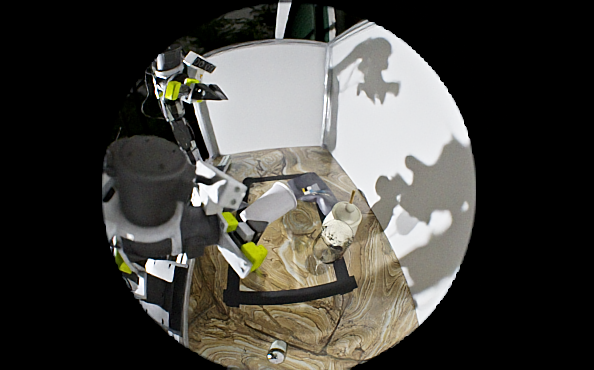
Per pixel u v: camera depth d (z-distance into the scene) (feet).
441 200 0.443
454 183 0.330
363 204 1.399
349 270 0.862
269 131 2.354
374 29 0.360
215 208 0.428
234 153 2.559
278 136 2.453
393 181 0.948
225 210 0.627
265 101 1.928
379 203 1.180
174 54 0.235
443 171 0.413
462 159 0.245
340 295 0.715
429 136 0.476
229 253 0.399
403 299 0.528
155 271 0.575
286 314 0.636
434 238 0.473
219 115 1.944
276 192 0.764
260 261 0.404
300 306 0.682
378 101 0.886
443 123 0.323
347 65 1.094
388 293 0.624
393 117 0.777
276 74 1.596
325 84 1.750
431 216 0.528
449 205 0.373
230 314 0.597
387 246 0.961
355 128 1.434
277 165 2.087
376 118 1.003
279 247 1.068
